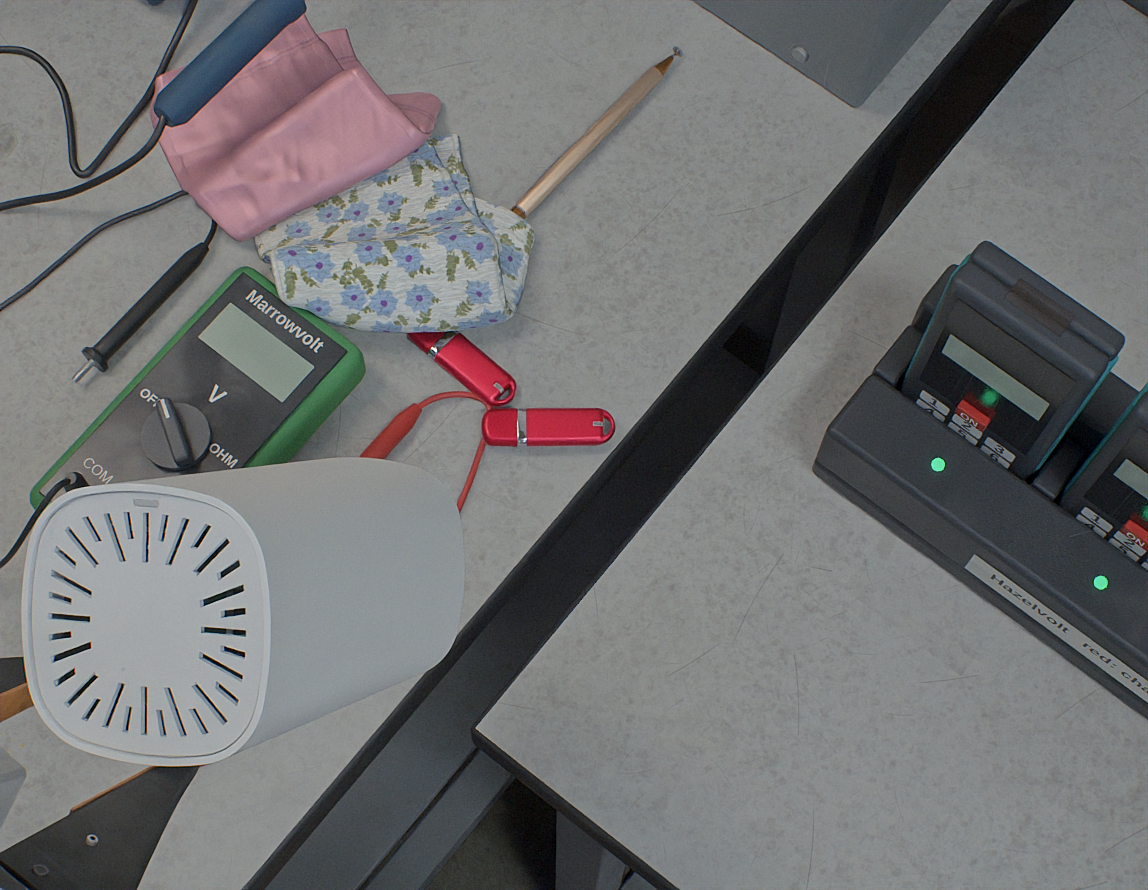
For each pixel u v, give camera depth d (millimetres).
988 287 759
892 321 946
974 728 876
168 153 978
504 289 943
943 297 779
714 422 1678
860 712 879
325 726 878
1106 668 856
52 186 975
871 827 861
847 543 907
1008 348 770
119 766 872
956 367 815
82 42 1005
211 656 563
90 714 600
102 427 895
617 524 1647
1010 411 813
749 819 862
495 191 972
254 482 601
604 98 990
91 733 578
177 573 565
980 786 867
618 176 975
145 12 1011
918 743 874
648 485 1659
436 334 936
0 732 877
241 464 888
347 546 614
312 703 598
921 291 952
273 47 998
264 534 560
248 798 866
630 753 873
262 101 983
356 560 619
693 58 999
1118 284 953
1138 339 943
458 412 931
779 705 880
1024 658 887
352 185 955
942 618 894
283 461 909
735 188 972
